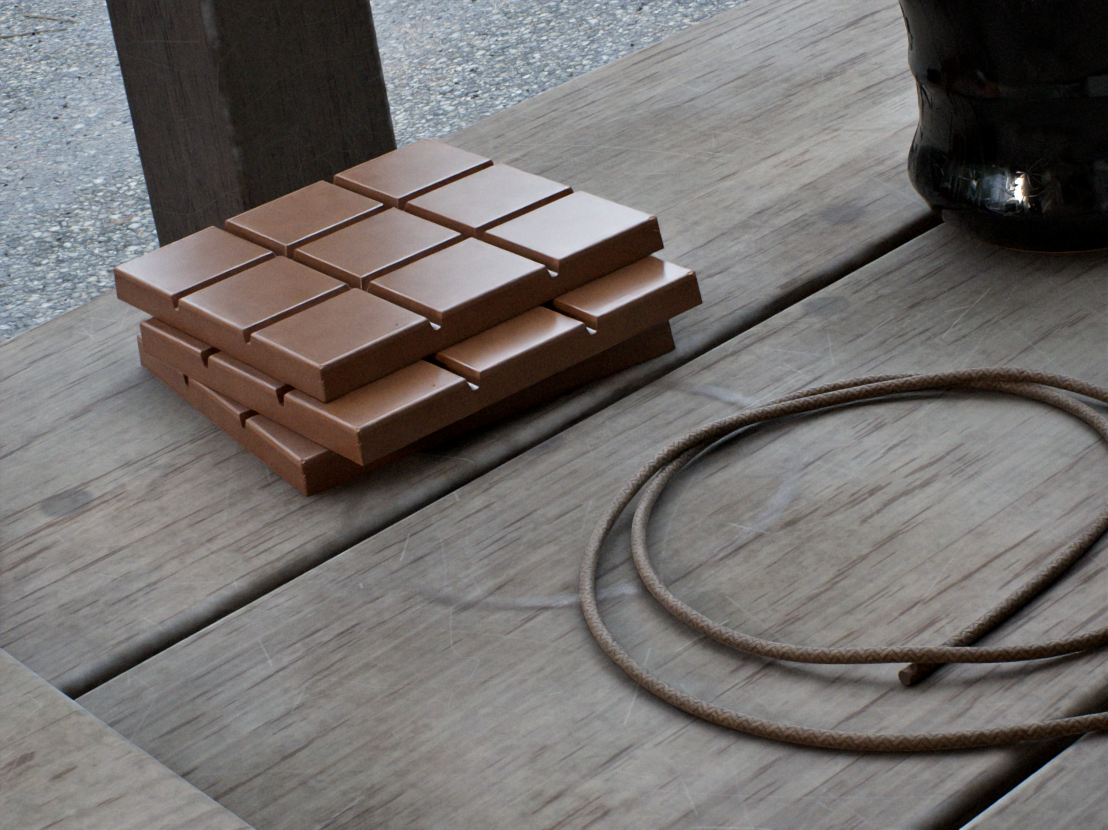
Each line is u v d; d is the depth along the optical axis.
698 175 0.678
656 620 0.491
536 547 0.522
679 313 0.587
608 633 0.483
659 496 0.533
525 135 0.721
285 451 0.558
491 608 0.504
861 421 0.548
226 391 0.584
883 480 0.525
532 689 0.477
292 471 0.558
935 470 0.525
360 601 0.514
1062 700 0.448
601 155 0.700
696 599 0.496
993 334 0.574
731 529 0.517
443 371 0.561
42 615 0.527
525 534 0.527
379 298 0.579
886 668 0.465
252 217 0.633
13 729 0.455
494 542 0.526
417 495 0.551
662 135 0.706
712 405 0.564
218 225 1.255
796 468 0.534
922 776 0.435
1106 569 0.483
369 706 0.480
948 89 0.595
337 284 0.589
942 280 0.601
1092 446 0.524
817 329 0.589
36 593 0.536
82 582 0.537
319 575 0.525
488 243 0.603
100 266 3.032
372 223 0.618
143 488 0.570
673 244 0.642
